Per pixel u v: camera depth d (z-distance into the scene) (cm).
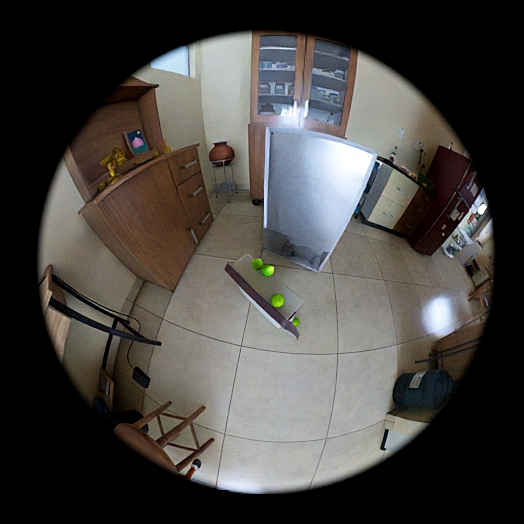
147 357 52.3
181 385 47.1
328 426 33.4
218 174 163.4
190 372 53.4
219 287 88.2
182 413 35.3
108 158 19.2
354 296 85.4
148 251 52.1
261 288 56.2
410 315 70.4
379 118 58.1
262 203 155.2
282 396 49.1
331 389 49.2
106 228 31.0
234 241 114.6
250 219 134.3
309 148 40.5
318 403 44.7
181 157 56.1
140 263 51.7
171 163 50.8
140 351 53.2
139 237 44.9
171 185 57.5
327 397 46.4
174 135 72.5
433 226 81.0
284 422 38.5
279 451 24.5
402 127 50.1
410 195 84.1
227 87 62.1
